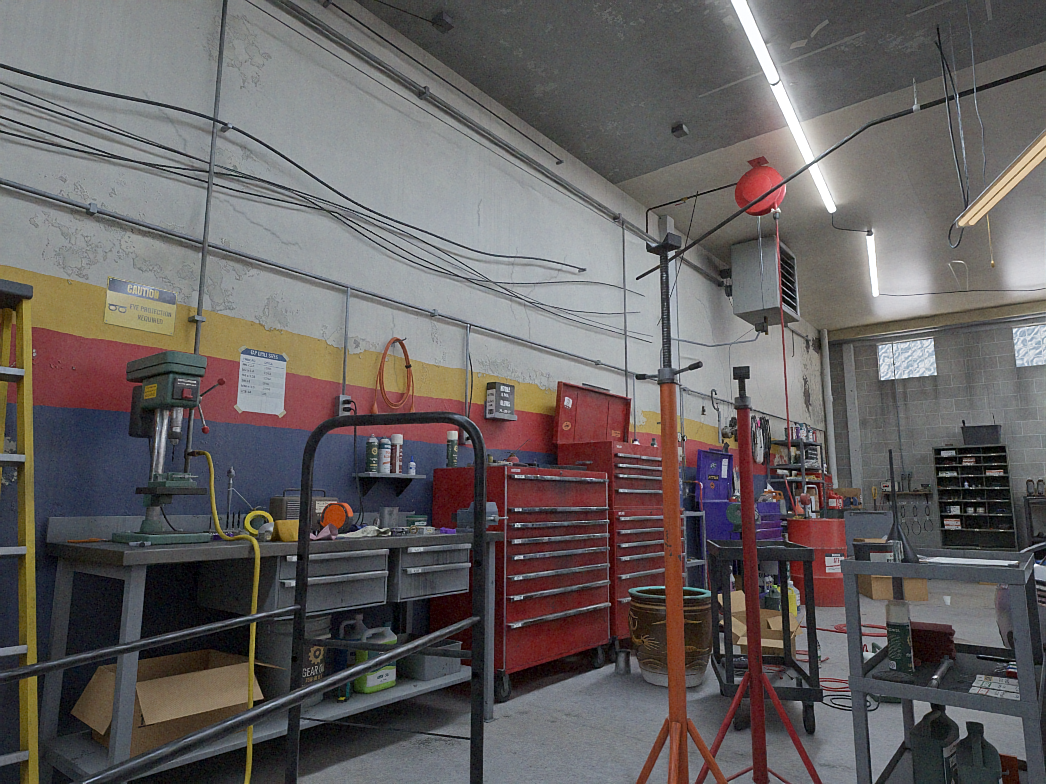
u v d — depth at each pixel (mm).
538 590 3802
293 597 2505
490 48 4340
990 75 4594
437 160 4359
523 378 4857
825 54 4385
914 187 6230
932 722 2152
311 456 1717
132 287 2812
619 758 2788
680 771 1803
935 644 2342
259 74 3386
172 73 3035
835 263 8220
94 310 2693
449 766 2697
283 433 3302
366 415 1680
